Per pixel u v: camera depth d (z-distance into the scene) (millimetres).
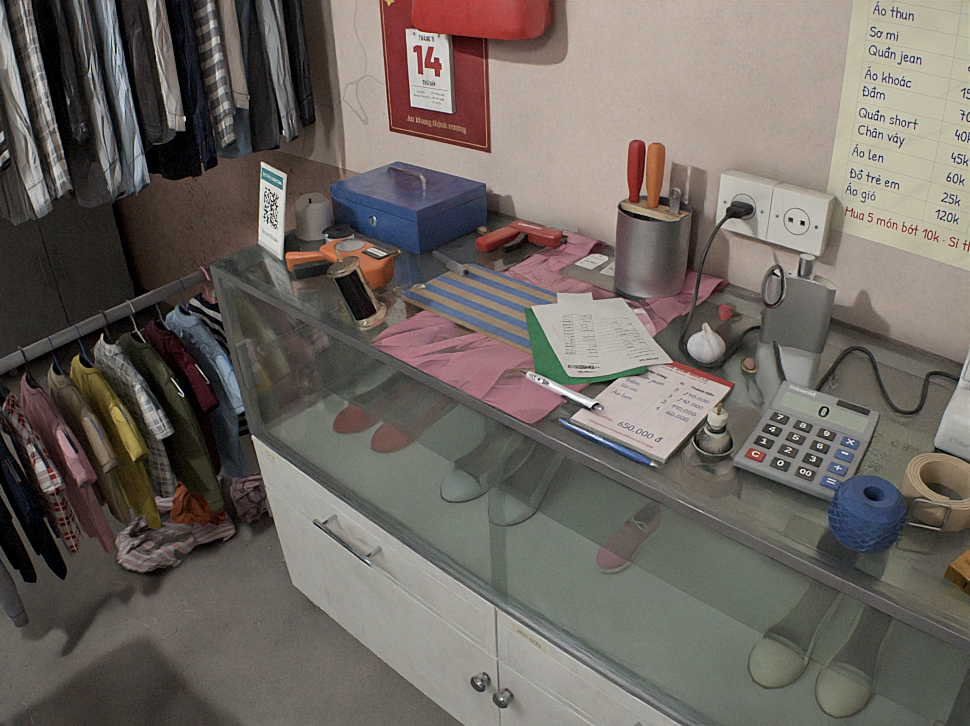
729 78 1068
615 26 1156
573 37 1218
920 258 985
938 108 880
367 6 1509
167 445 1910
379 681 1672
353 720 1583
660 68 1138
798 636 1082
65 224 2783
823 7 925
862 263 1051
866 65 922
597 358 1032
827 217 1030
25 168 1210
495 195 1502
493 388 986
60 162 1250
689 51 1091
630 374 986
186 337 1889
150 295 1749
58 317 2892
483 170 1494
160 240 2804
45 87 1176
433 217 1339
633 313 1141
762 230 1104
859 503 693
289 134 1615
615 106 1225
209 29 1382
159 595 1886
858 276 1063
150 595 1885
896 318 1048
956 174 900
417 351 1069
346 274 1068
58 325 2903
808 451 833
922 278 995
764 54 1014
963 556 675
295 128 1619
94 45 1216
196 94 1413
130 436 1630
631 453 854
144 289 3163
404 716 1592
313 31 1660
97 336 3094
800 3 944
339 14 1577
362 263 1222
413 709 1608
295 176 1963
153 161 1673
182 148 1543
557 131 1329
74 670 1663
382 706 1614
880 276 1039
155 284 3038
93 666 1678
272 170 1316
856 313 1090
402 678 1679
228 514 2156
